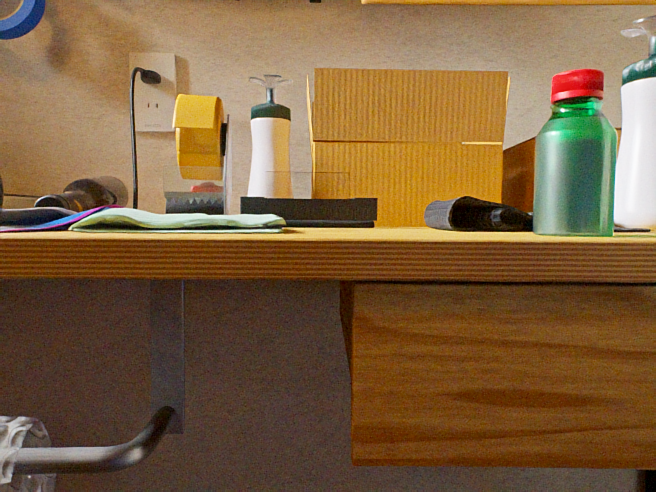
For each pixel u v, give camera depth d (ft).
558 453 1.024
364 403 1.013
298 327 2.784
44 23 2.687
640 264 0.968
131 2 2.688
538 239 0.968
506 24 2.721
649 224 1.665
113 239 0.951
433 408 1.016
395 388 1.013
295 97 2.724
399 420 1.016
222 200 1.822
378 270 0.961
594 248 0.965
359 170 1.990
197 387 2.792
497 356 1.012
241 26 2.702
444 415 1.017
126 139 2.722
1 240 0.948
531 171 2.126
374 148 1.989
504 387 1.016
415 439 1.018
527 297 1.008
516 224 1.440
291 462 2.820
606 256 0.966
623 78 1.752
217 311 2.774
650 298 1.011
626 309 1.012
